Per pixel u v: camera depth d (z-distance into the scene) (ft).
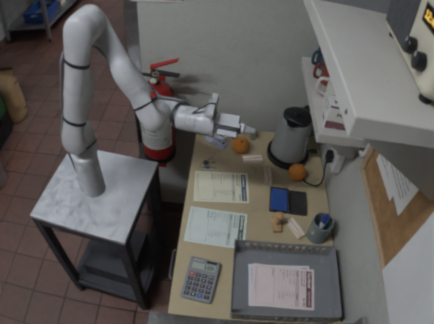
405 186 2.370
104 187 4.312
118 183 4.434
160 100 3.155
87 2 14.356
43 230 4.227
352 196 3.592
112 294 5.453
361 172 3.229
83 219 4.034
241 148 4.713
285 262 3.757
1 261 5.984
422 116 1.358
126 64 2.838
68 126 3.323
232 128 2.999
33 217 4.021
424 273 1.336
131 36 4.256
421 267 1.371
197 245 3.869
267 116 5.066
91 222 4.015
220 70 4.558
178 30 4.162
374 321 2.604
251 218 4.149
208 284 3.509
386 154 1.706
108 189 4.360
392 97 1.431
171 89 4.502
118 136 8.493
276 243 3.701
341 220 3.844
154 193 5.042
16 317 5.279
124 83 2.879
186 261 3.728
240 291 3.509
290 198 4.364
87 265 5.304
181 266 3.684
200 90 4.829
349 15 2.043
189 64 4.527
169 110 3.211
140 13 4.010
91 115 8.972
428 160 1.702
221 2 3.838
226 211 4.195
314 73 3.660
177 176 6.246
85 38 2.523
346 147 3.550
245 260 3.757
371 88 1.461
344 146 3.543
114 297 5.789
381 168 2.831
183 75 4.665
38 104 9.229
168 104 3.185
